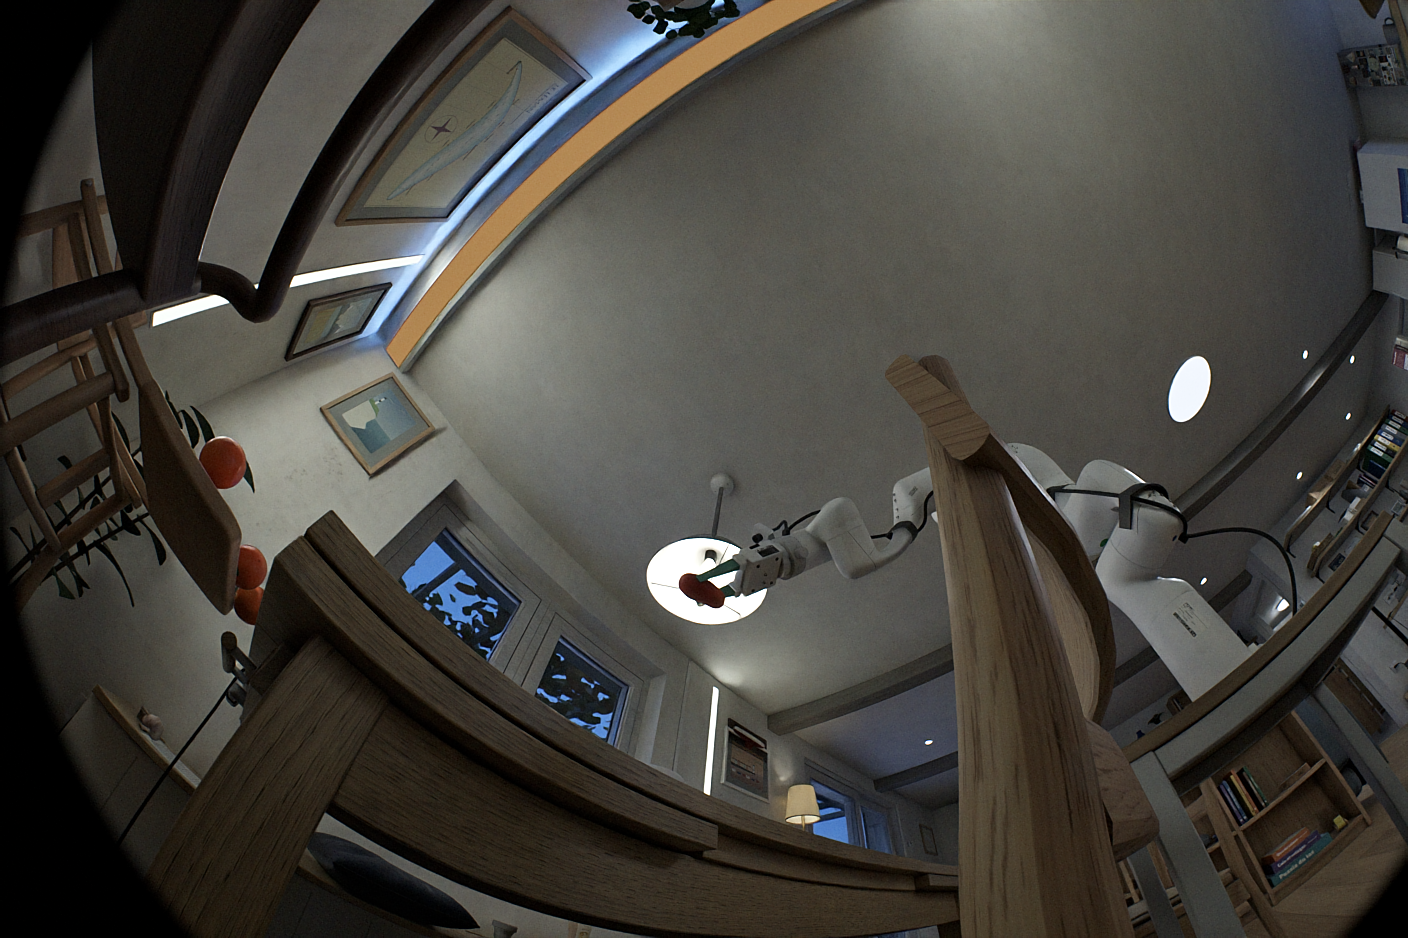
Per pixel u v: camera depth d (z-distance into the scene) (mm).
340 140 121
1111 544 490
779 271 1569
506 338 1650
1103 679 193
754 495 1965
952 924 561
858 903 410
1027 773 51
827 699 2634
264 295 147
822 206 1470
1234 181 1258
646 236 1506
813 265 1560
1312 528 1928
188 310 444
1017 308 1613
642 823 260
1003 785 52
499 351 1673
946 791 3800
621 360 1703
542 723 256
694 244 1524
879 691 2477
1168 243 1445
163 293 91
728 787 1984
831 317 1641
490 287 1558
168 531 232
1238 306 1538
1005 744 58
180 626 395
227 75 55
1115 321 1618
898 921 433
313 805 97
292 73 330
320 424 1138
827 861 425
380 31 423
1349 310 1438
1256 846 531
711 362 1712
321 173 126
